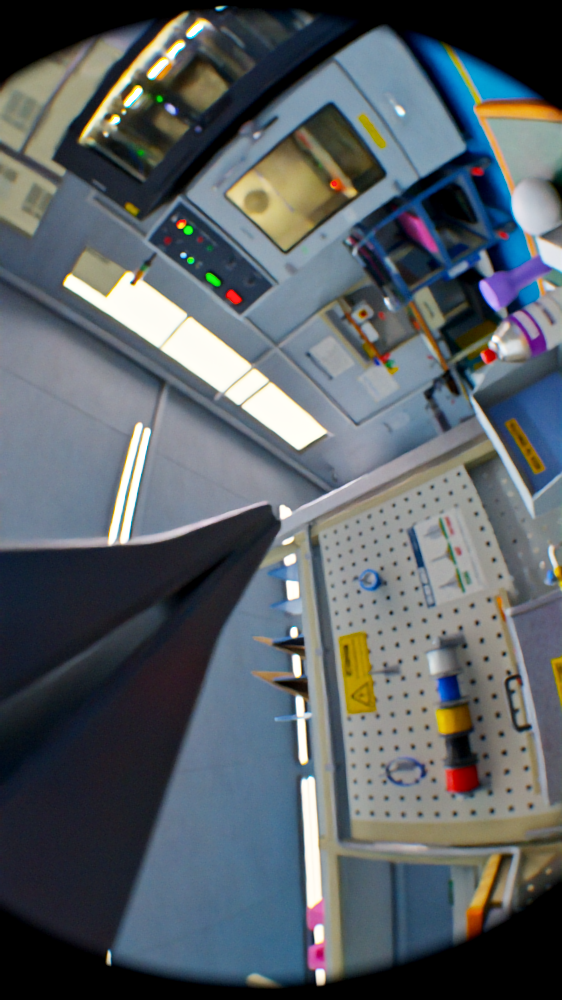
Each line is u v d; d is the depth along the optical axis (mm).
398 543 796
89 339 2550
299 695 910
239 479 3346
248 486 3411
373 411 3510
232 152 1076
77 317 2362
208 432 3294
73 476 1978
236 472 3359
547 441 481
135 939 793
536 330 302
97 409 2343
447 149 981
